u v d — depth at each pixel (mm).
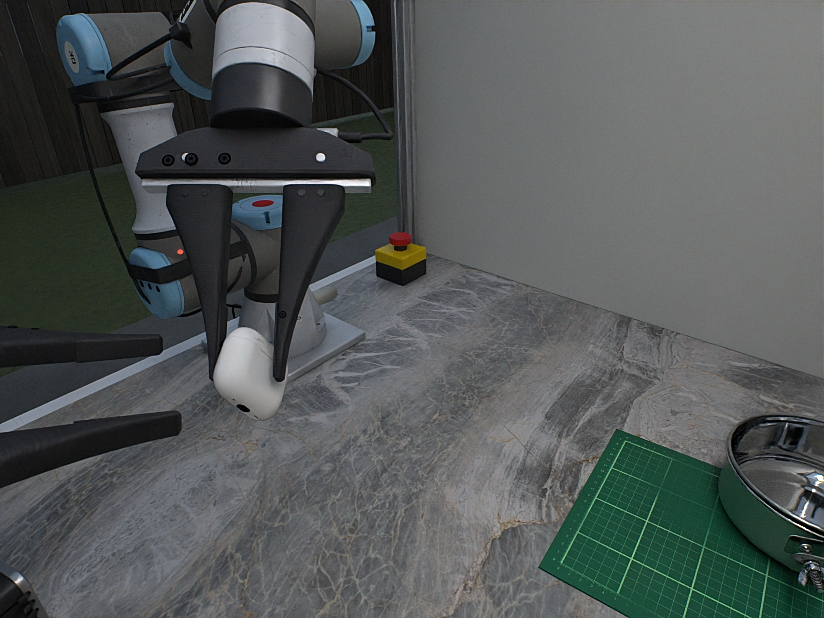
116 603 465
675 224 764
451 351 793
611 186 804
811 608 445
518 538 512
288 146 328
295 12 338
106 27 530
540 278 950
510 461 599
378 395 707
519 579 476
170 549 511
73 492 575
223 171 325
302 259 318
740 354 768
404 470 591
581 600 457
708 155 704
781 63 620
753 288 729
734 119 670
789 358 732
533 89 827
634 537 507
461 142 951
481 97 891
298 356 767
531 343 806
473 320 869
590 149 804
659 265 801
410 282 995
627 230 813
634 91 734
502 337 823
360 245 3195
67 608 462
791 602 449
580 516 530
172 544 515
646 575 474
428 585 473
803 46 601
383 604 459
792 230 674
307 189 326
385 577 480
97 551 511
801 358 722
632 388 707
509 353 784
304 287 319
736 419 650
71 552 510
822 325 692
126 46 540
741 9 625
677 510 533
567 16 754
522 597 461
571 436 631
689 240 760
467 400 693
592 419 656
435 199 1040
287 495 564
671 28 678
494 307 905
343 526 529
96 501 563
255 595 468
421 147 1015
